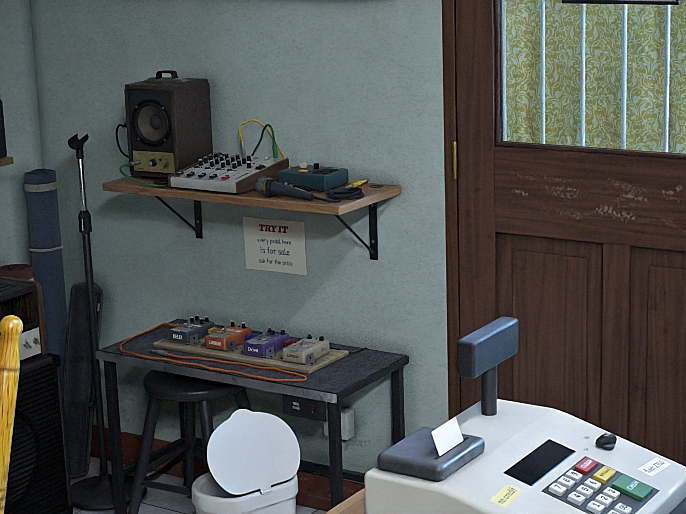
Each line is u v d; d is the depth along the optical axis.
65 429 4.191
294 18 3.947
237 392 4.117
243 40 4.055
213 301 4.320
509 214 3.725
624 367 3.643
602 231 3.595
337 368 3.872
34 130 4.534
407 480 1.682
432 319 3.918
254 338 3.993
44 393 4.124
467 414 1.887
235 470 3.539
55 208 4.482
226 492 3.741
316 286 4.103
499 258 3.783
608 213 3.576
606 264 3.609
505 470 1.719
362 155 3.925
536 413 1.882
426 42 3.744
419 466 1.679
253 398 4.318
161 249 4.387
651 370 3.611
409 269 3.923
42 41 4.465
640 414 3.662
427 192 3.840
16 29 4.426
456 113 3.748
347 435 4.108
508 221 3.731
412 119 3.816
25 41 4.462
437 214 3.838
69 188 4.538
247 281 4.234
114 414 4.139
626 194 3.540
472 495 1.651
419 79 3.779
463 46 3.691
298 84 3.987
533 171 3.662
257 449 3.590
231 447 3.555
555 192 3.641
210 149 4.144
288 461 3.623
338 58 3.899
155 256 4.406
